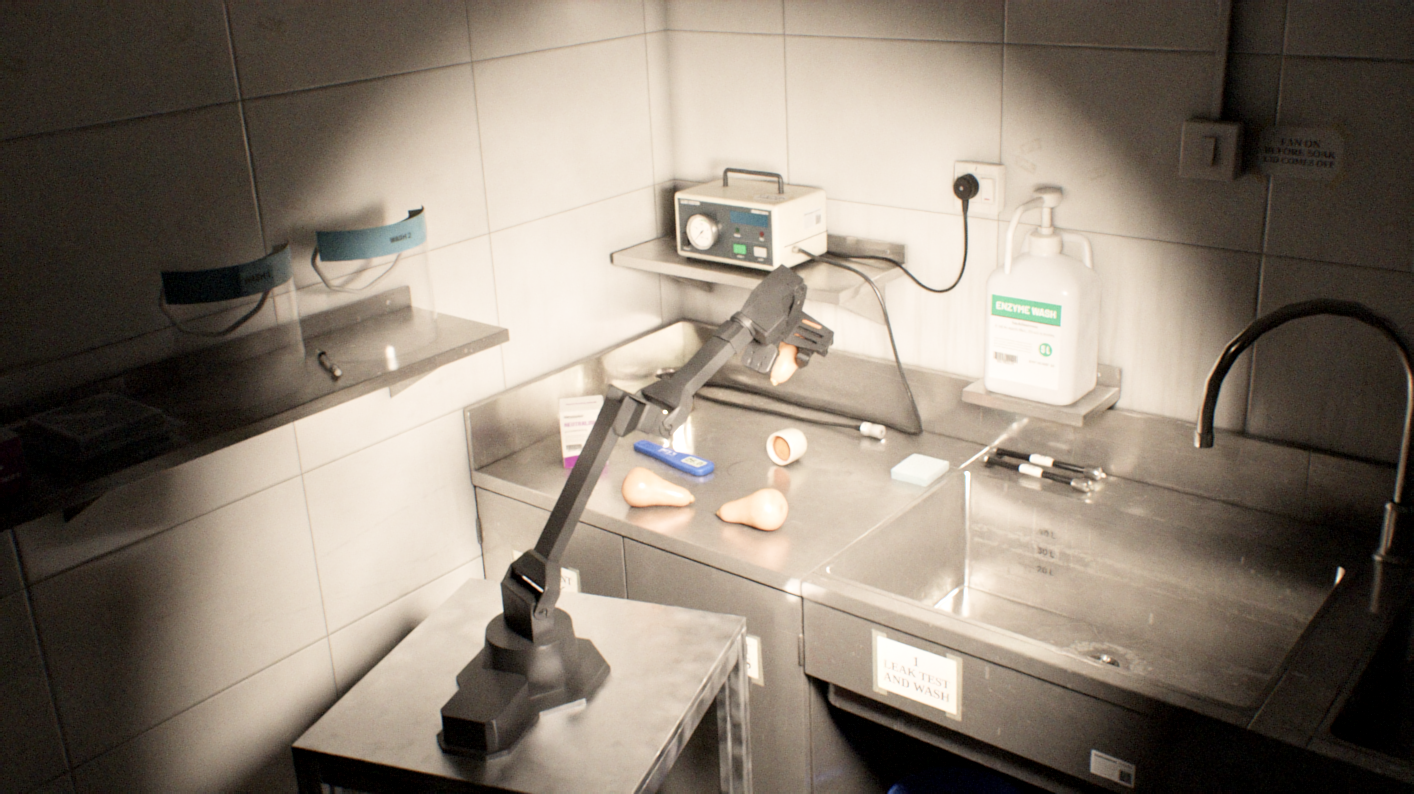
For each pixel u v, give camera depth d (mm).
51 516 1880
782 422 2632
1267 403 2144
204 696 2129
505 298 2478
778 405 2718
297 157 2081
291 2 2024
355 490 2288
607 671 1927
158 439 1751
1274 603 2087
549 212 2526
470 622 2087
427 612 2470
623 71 2612
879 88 2419
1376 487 2060
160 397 1921
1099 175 2208
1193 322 2181
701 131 2706
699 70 2663
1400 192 1930
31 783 1930
